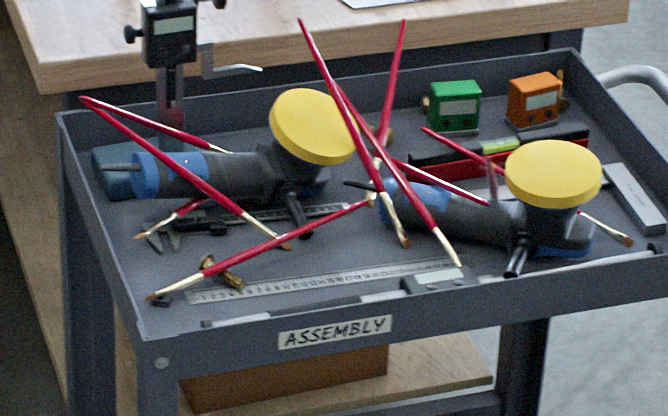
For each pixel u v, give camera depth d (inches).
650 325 132.28
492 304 78.93
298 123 83.59
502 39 97.47
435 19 93.22
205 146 86.78
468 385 112.36
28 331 128.82
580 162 81.37
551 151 82.02
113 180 85.38
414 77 92.94
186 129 90.45
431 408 110.91
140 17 83.63
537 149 82.16
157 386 75.54
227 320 77.60
